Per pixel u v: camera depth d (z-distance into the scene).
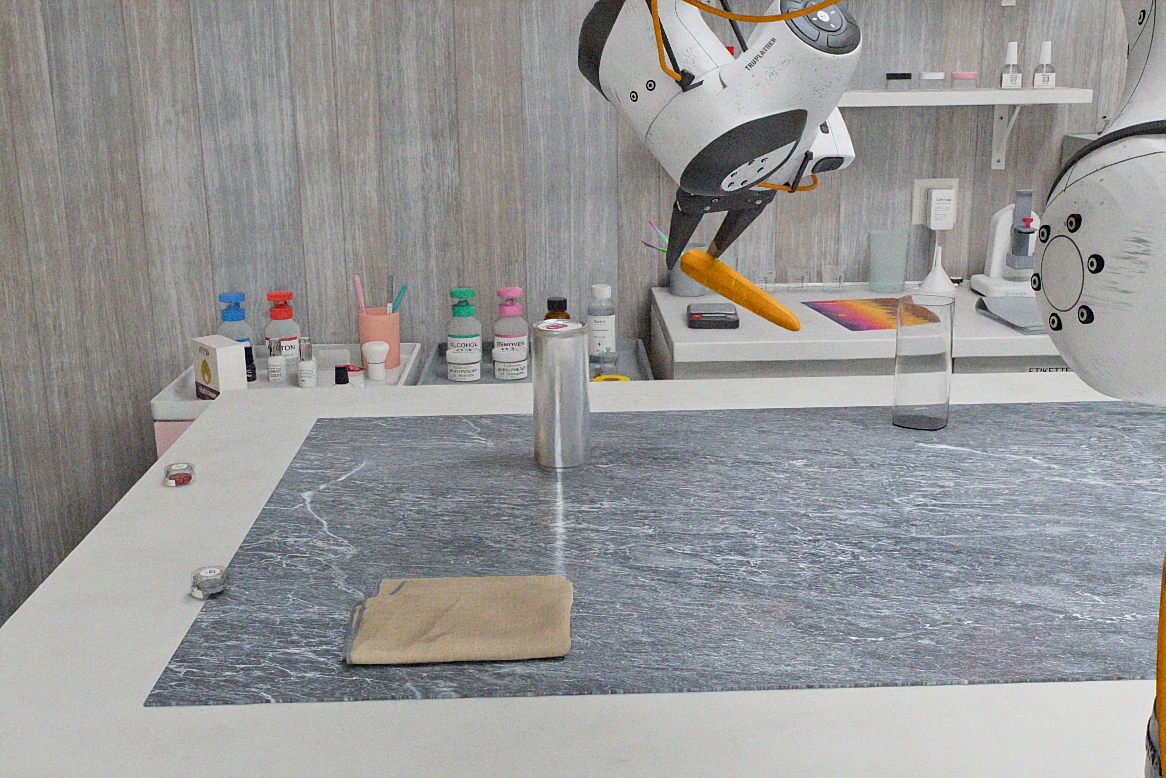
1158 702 0.492
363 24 2.219
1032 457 1.313
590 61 1.007
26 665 0.902
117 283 2.323
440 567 1.055
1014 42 2.149
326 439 1.410
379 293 2.337
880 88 2.263
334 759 0.776
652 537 1.113
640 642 0.917
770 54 0.961
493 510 1.184
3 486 2.414
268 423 1.484
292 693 0.851
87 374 2.364
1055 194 0.466
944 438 1.381
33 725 0.821
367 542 1.111
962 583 1.009
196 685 0.864
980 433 1.396
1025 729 0.799
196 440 1.423
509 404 1.549
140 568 1.070
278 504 1.208
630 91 0.988
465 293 2.169
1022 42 2.248
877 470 1.280
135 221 2.296
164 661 0.905
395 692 0.850
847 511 1.169
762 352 1.891
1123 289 0.427
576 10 2.220
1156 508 1.165
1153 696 0.836
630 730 0.804
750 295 1.259
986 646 0.903
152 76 2.234
